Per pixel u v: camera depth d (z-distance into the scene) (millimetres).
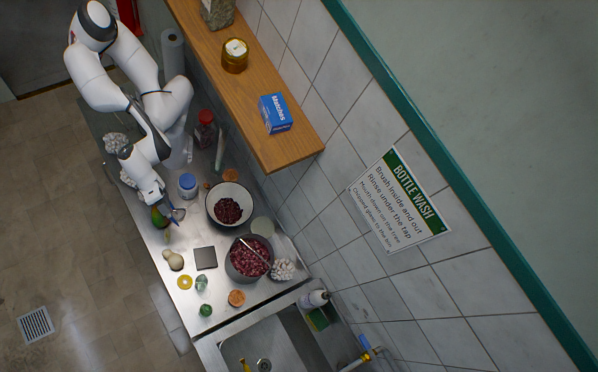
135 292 2126
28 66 2461
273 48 865
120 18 1815
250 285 1316
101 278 2129
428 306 761
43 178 2259
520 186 482
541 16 383
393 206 716
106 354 2021
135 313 2094
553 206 455
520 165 470
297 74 822
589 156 399
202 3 868
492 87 459
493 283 585
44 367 1974
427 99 552
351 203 853
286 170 1091
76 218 2211
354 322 1127
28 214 2190
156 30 1705
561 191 440
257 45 904
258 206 1402
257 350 1558
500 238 535
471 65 471
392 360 948
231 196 1372
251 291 1311
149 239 1327
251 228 1284
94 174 2298
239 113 846
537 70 408
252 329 1580
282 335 1585
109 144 1326
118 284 2129
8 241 2136
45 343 2006
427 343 823
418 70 544
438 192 605
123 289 2124
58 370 1976
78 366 1991
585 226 433
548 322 524
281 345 1574
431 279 716
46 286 2088
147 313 2100
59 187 2253
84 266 2138
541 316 530
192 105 1494
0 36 2503
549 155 434
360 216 843
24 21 2554
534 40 398
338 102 736
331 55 694
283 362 1555
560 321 507
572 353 512
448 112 529
